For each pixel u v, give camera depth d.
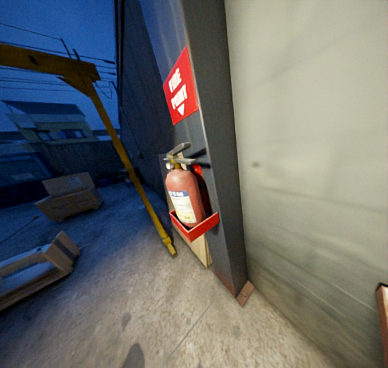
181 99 0.287
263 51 0.225
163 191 1.658
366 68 0.153
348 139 0.187
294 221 0.313
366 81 0.156
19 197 3.129
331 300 0.320
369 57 0.148
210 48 0.240
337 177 0.214
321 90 0.189
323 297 0.335
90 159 3.932
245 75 0.266
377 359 0.287
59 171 3.532
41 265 0.920
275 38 0.206
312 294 0.361
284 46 0.201
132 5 0.494
